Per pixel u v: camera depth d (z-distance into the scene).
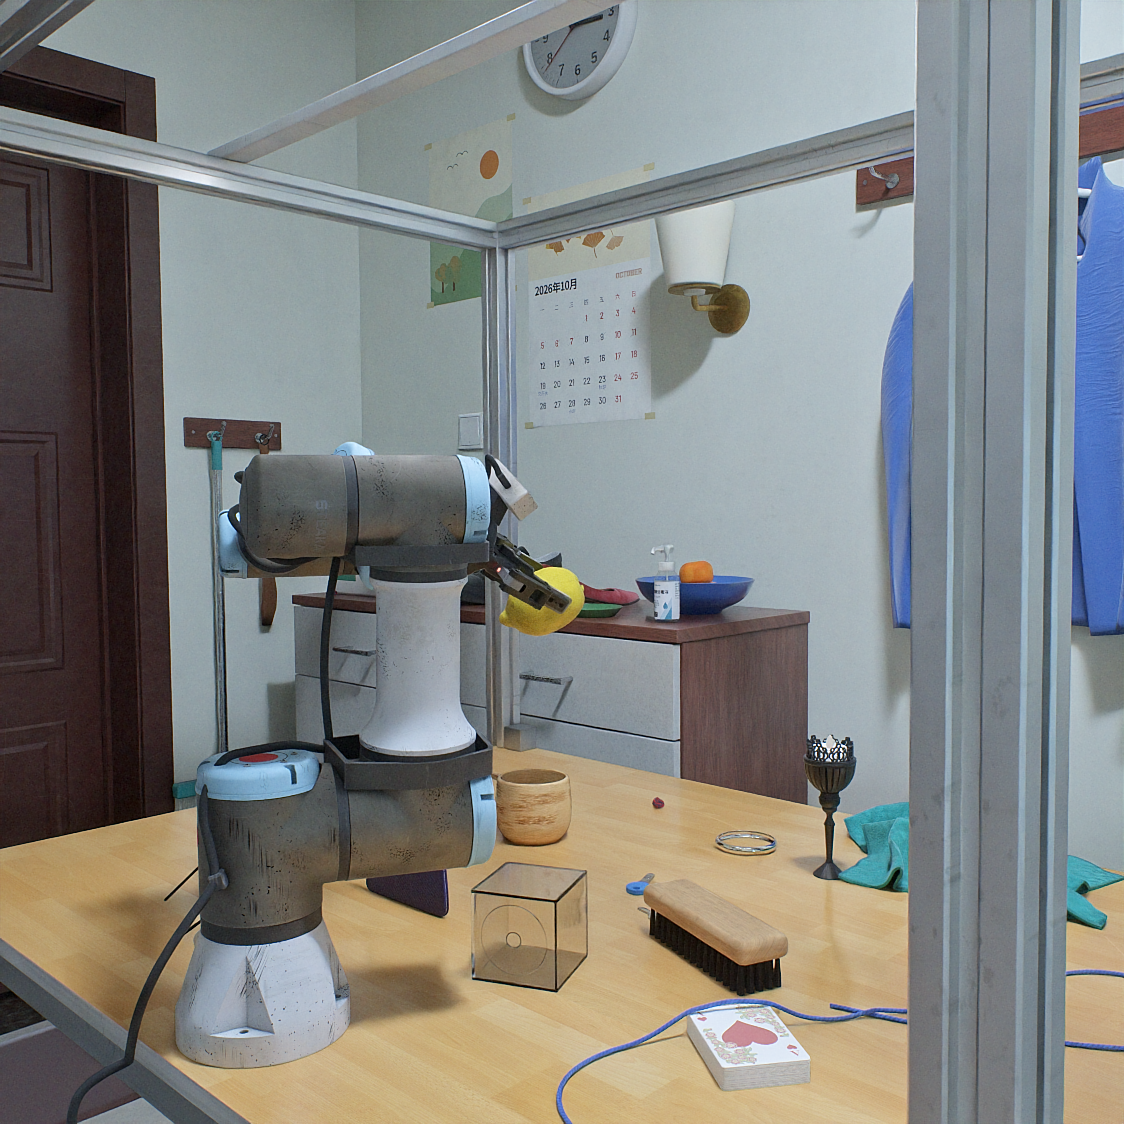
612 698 1.869
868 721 2.005
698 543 2.251
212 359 2.695
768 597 2.141
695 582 2.019
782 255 2.087
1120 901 1.092
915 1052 0.385
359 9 2.946
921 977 0.382
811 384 2.056
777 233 2.092
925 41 0.367
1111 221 1.597
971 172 0.367
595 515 2.442
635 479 2.359
